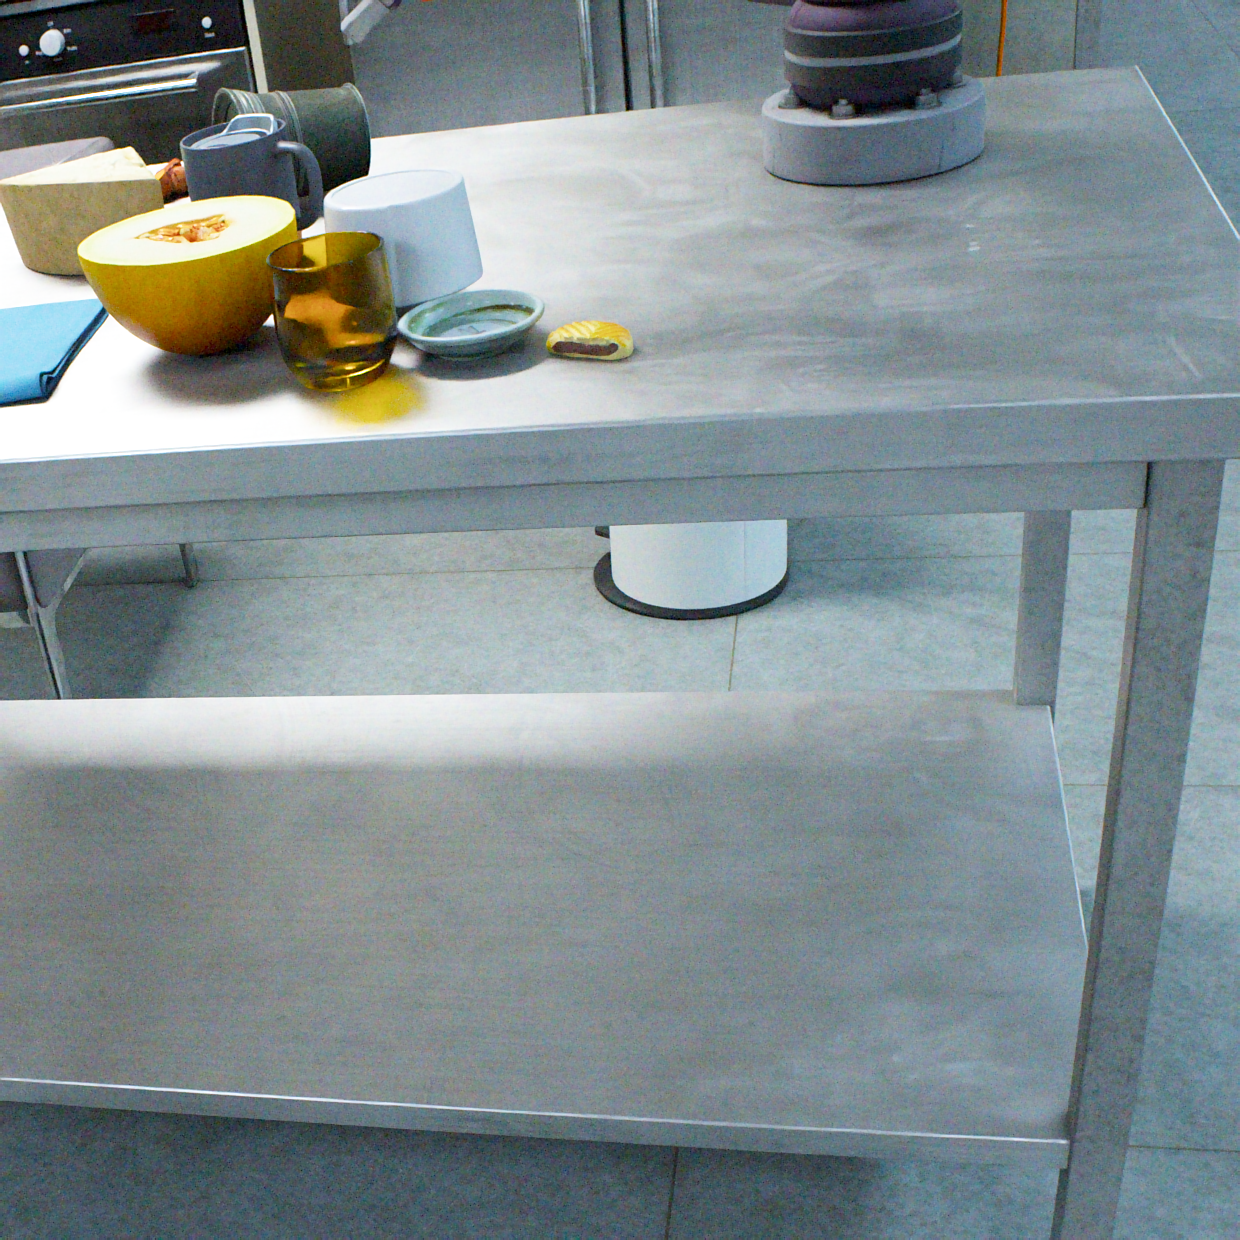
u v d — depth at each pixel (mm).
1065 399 932
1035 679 1736
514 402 1061
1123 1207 1527
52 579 2254
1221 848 1897
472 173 1514
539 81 2660
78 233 1438
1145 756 1080
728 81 2583
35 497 1150
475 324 1165
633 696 1904
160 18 2870
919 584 2490
